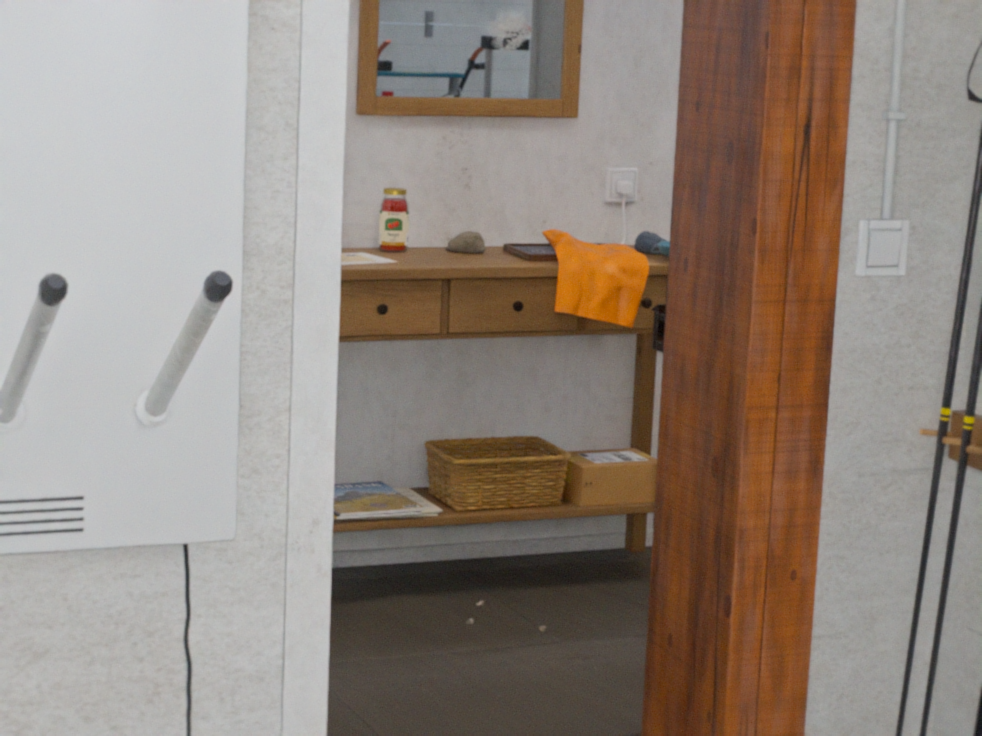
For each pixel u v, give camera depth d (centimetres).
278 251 262.7
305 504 269.8
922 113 354.9
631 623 533.0
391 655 501.1
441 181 561.7
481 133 563.4
